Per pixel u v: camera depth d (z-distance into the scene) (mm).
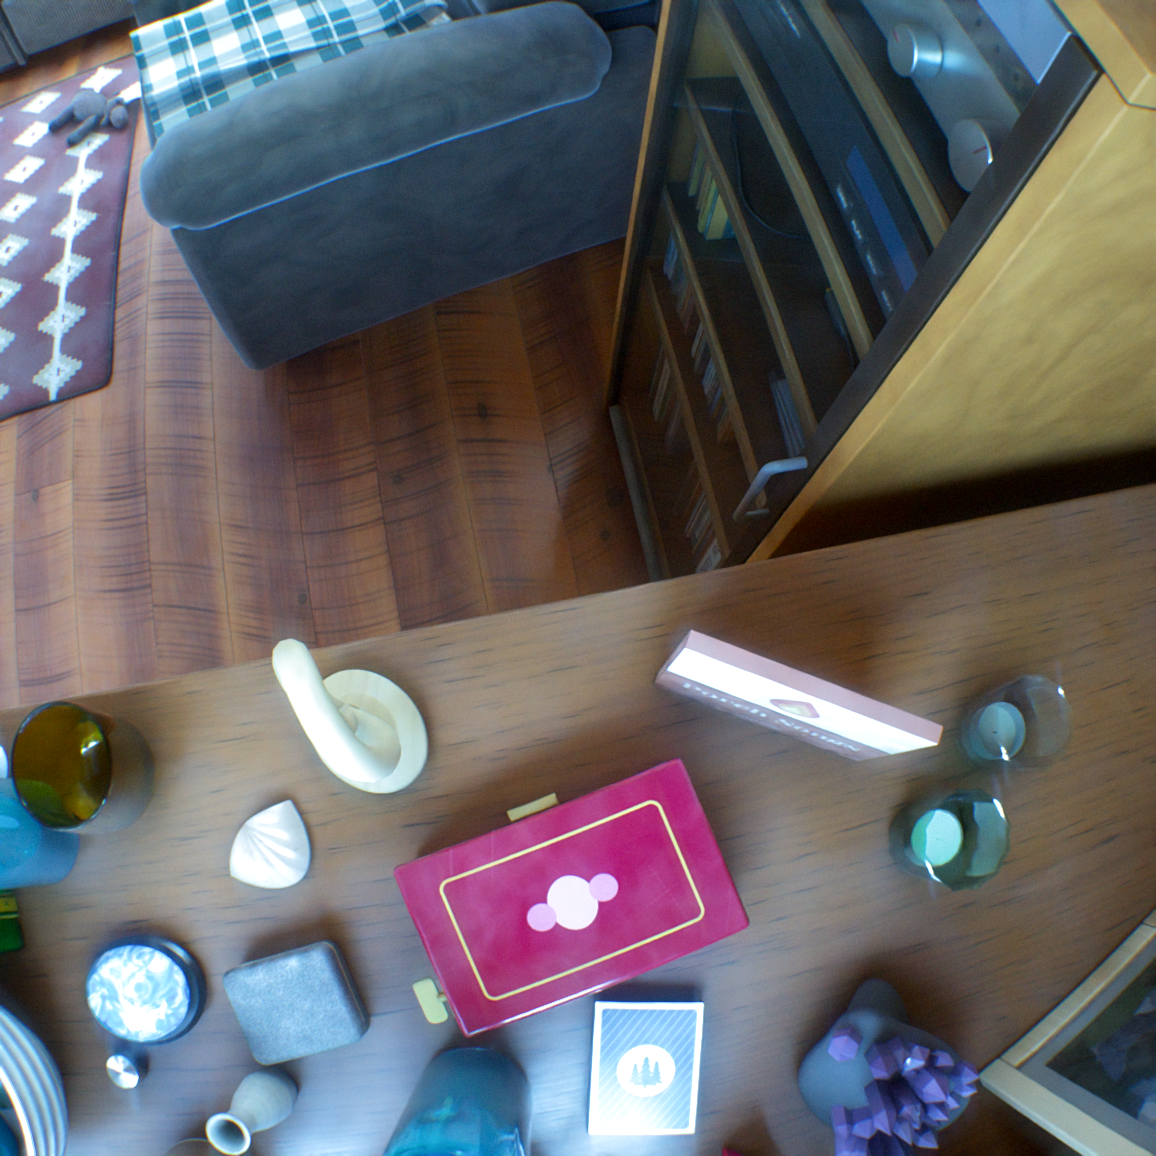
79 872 499
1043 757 556
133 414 1553
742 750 548
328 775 529
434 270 1459
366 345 1611
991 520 597
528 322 1641
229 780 523
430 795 530
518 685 550
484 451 1570
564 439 1584
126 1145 450
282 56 1194
